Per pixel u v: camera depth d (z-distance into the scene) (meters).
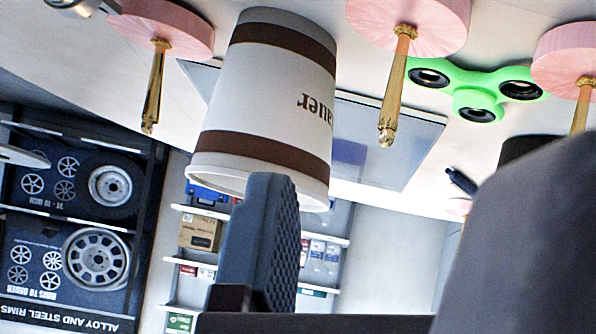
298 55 0.250
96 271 3.700
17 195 3.792
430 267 4.270
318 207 0.300
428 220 4.237
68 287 3.890
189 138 0.542
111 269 3.923
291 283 0.173
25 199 3.802
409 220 4.215
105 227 3.617
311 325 0.127
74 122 3.801
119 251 3.921
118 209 3.699
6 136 3.753
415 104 0.333
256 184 0.157
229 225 0.149
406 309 4.270
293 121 0.250
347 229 4.099
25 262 3.835
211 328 0.126
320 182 0.266
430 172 0.491
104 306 3.937
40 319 3.841
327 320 0.128
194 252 3.976
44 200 3.820
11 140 3.731
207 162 0.246
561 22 0.216
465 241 0.051
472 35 0.239
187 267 3.745
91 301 3.921
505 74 0.253
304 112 0.253
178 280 3.976
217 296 0.136
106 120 3.711
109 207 3.693
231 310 0.134
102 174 3.709
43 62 0.392
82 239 3.678
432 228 4.247
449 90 0.281
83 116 3.725
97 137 3.838
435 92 0.309
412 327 0.127
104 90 0.433
